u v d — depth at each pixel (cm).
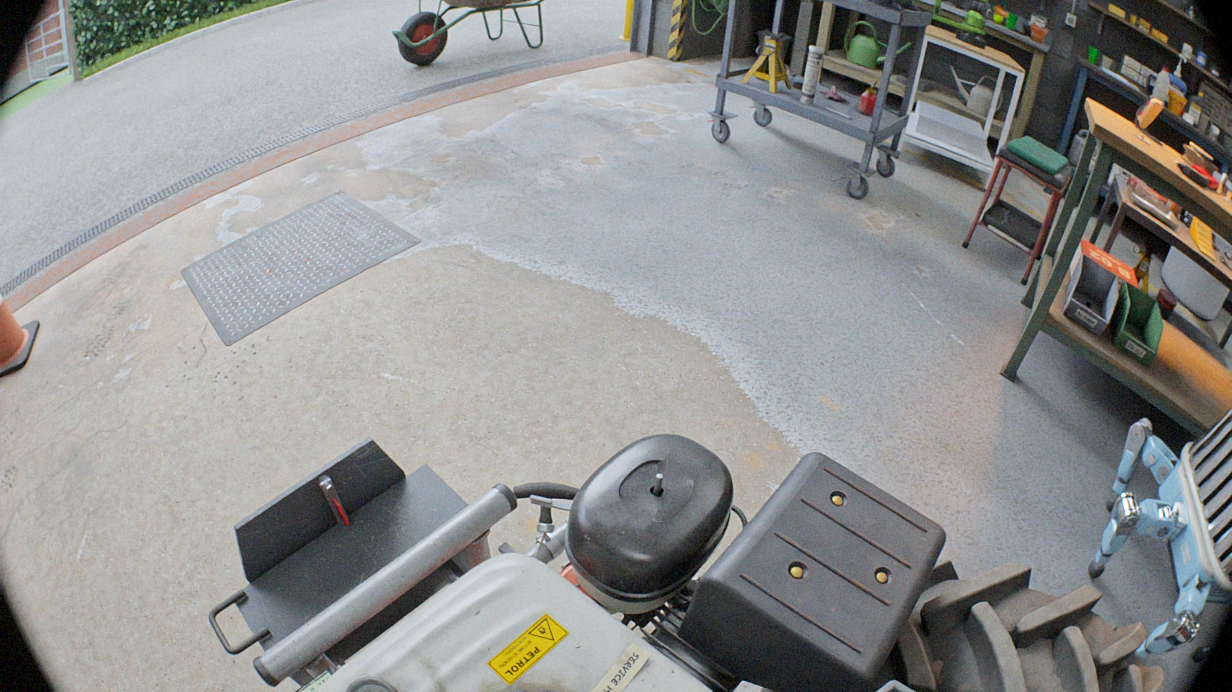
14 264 161.1
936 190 252.9
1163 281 225.6
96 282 154.4
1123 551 103.0
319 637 47.3
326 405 126.5
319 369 134.9
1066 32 269.3
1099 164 107.7
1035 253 187.0
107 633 71.6
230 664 76.6
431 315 153.7
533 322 154.6
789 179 237.7
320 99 294.6
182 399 121.4
